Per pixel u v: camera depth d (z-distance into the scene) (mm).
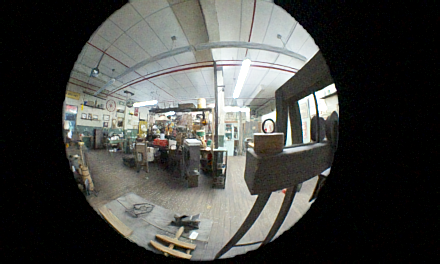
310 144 142
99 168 1501
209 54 2248
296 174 115
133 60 2101
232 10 836
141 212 325
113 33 861
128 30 1005
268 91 4235
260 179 138
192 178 1872
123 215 245
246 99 5984
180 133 3068
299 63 1535
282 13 449
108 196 784
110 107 4065
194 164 1829
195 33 1517
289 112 332
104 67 1849
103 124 3539
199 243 190
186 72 3206
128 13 580
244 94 5126
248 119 6428
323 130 137
